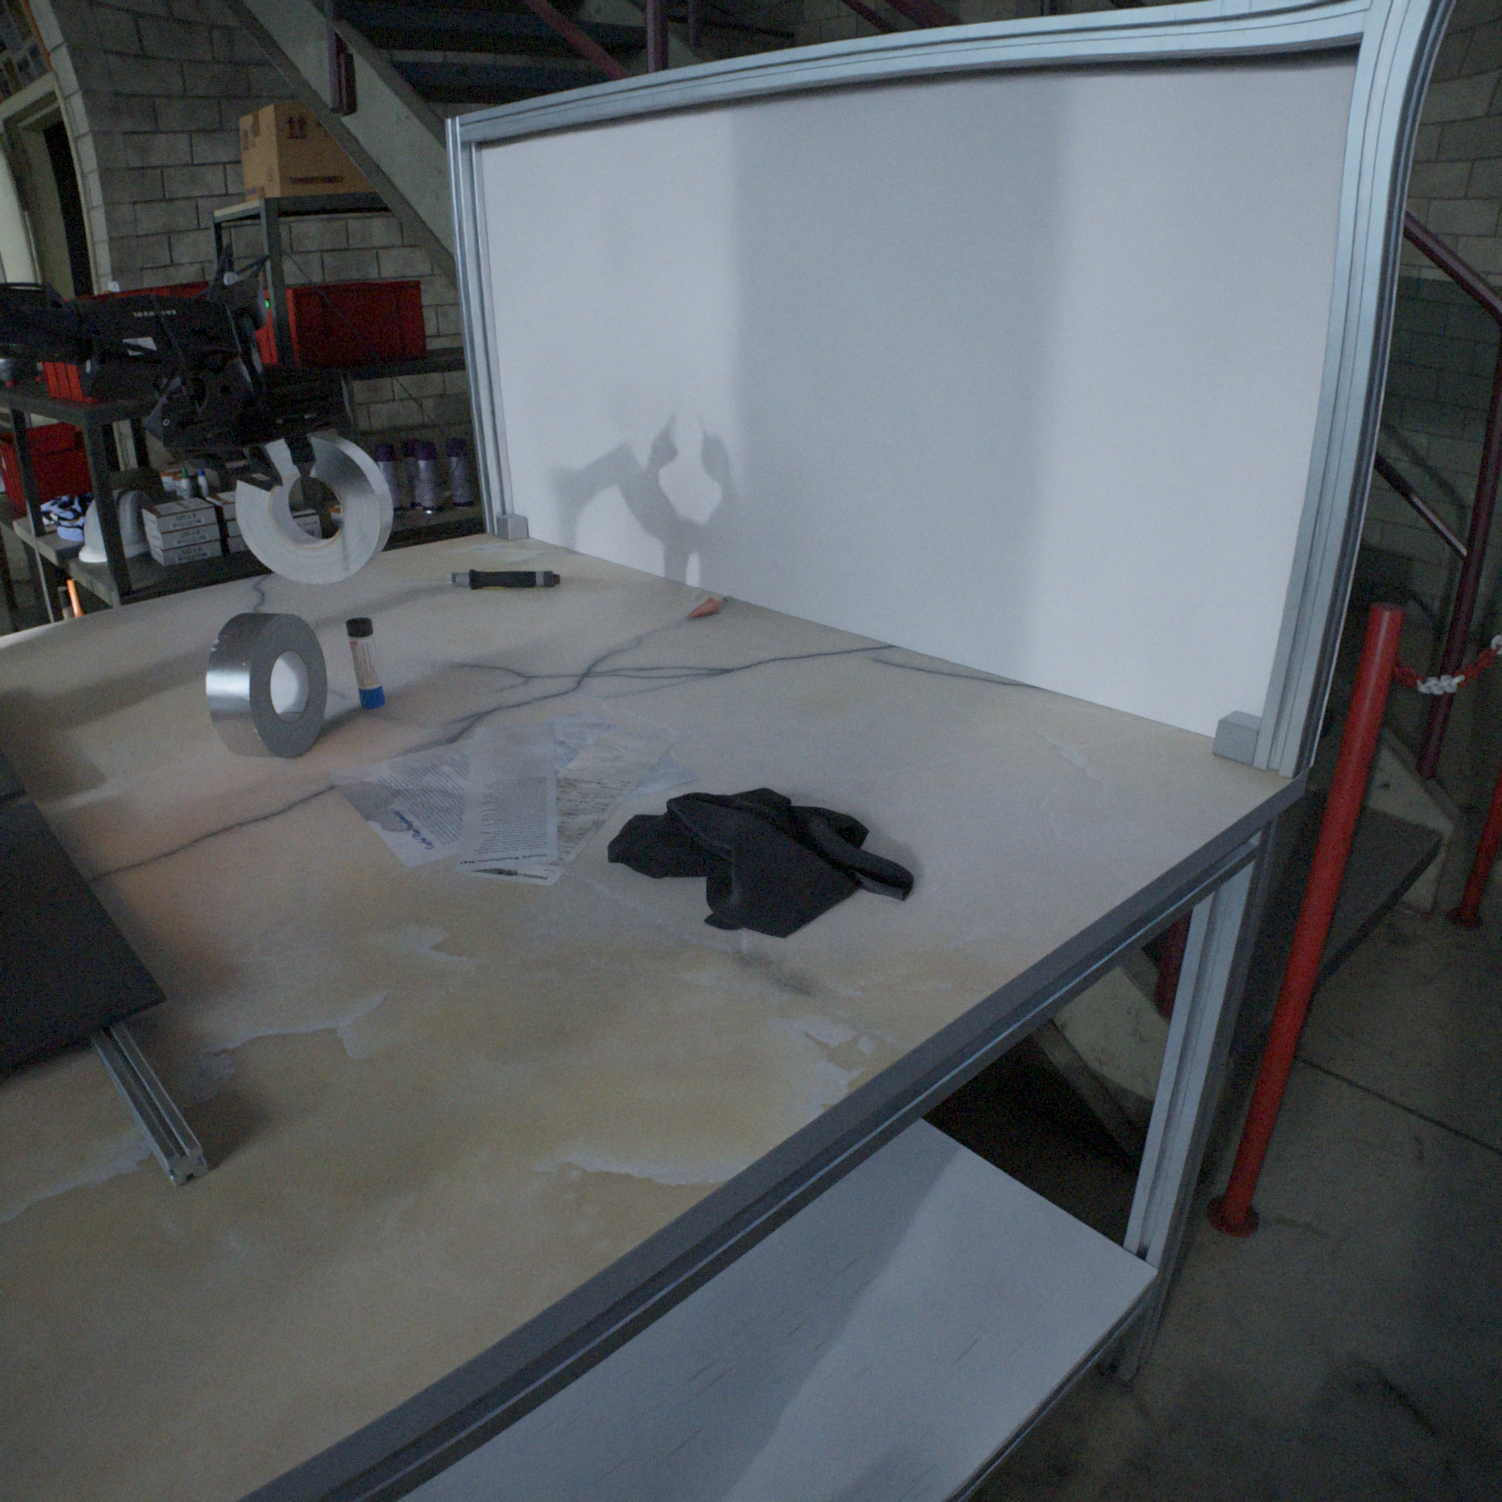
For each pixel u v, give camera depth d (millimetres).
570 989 721
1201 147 903
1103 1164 1744
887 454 1267
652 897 823
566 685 1234
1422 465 4072
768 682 1239
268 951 764
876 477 1290
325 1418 447
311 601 1543
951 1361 1172
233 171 3956
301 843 905
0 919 750
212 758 1061
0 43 3980
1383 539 4281
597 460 1676
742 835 812
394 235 4501
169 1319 488
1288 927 1988
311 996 717
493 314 1753
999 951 756
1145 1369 1408
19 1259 512
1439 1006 2083
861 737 1094
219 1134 602
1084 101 964
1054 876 847
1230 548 1012
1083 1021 1787
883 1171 1420
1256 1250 1578
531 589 1591
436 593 1574
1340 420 875
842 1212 1360
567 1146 595
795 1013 696
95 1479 412
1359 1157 1736
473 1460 1067
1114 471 1071
